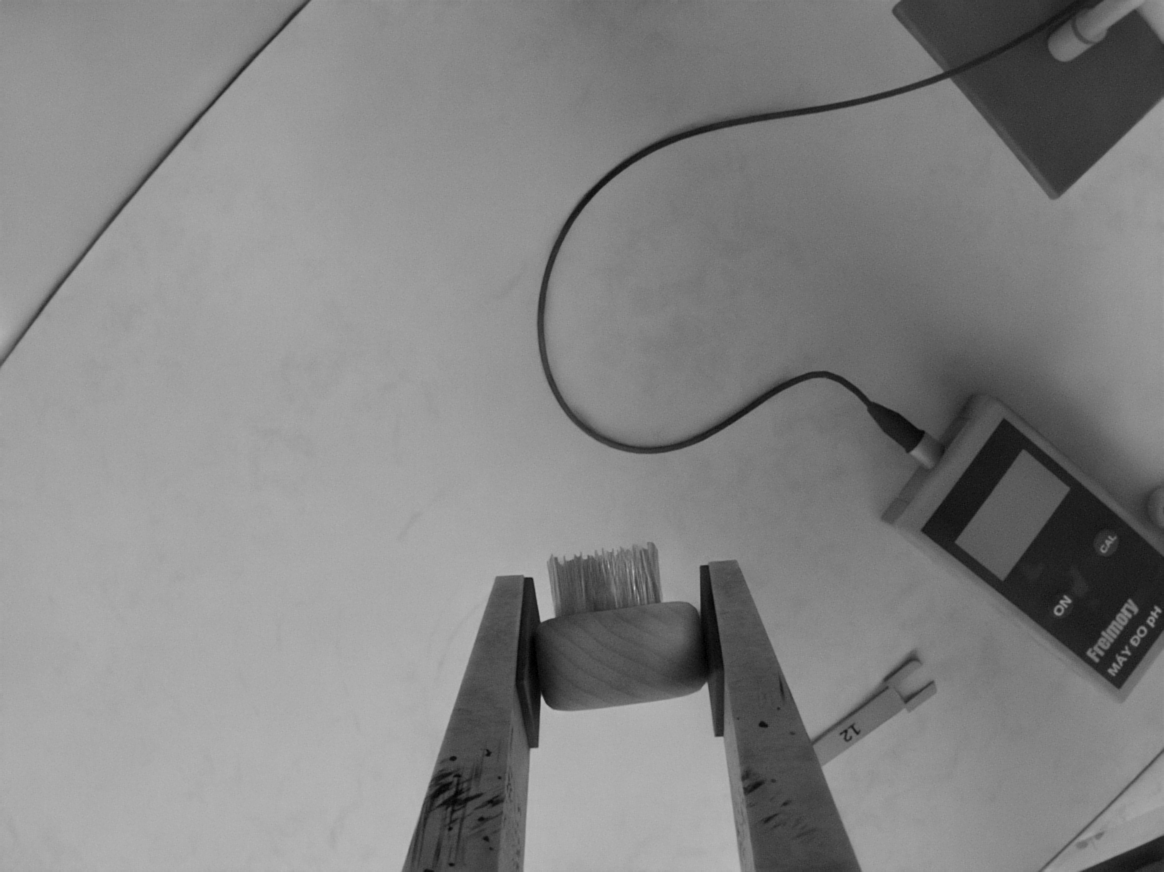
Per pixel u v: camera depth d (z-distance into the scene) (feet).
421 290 1.556
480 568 1.582
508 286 1.550
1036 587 1.432
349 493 1.583
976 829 1.579
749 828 0.469
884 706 1.559
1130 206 1.496
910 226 1.516
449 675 1.597
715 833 1.597
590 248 1.540
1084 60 1.454
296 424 1.579
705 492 1.558
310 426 1.578
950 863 1.585
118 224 1.570
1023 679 1.557
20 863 1.669
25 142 1.231
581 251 1.541
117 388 1.589
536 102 1.528
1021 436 1.418
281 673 1.610
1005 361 1.524
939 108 1.501
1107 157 1.492
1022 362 1.523
